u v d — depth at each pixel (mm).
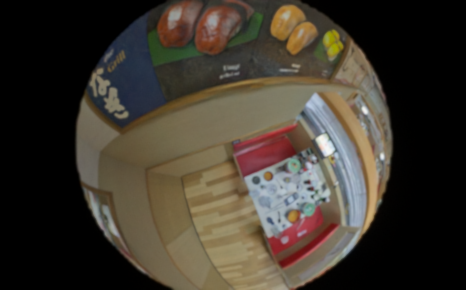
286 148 1392
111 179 361
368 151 432
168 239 617
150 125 431
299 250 602
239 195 1501
